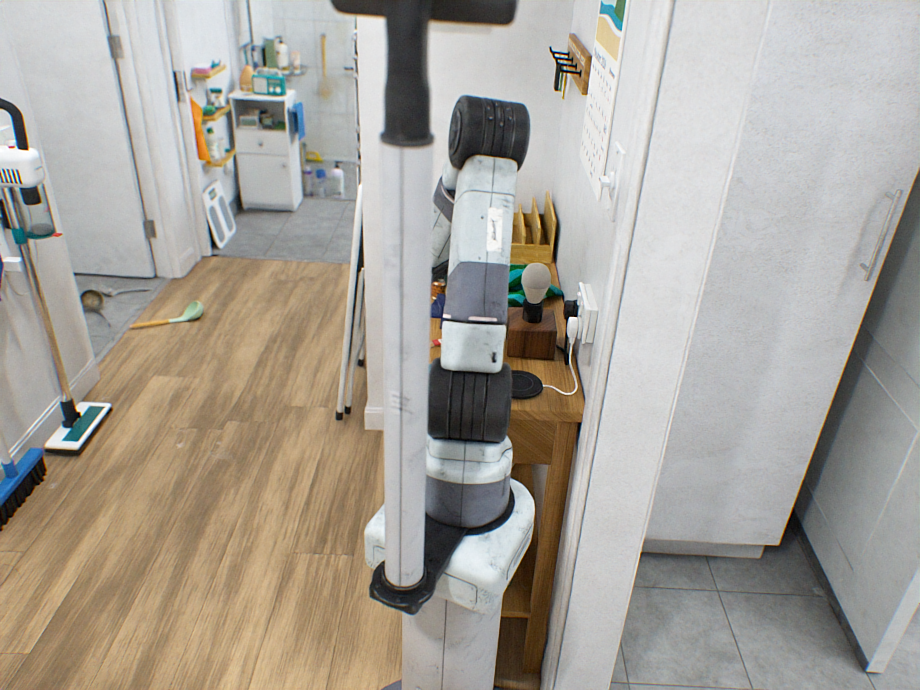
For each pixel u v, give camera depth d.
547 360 1.513
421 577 0.988
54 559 2.025
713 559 2.130
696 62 0.947
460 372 1.017
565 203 1.840
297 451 2.467
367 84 1.997
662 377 1.194
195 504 2.231
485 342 1.008
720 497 1.939
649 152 1.008
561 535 1.628
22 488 2.206
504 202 1.009
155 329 3.129
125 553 2.053
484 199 1.001
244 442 2.497
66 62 3.039
